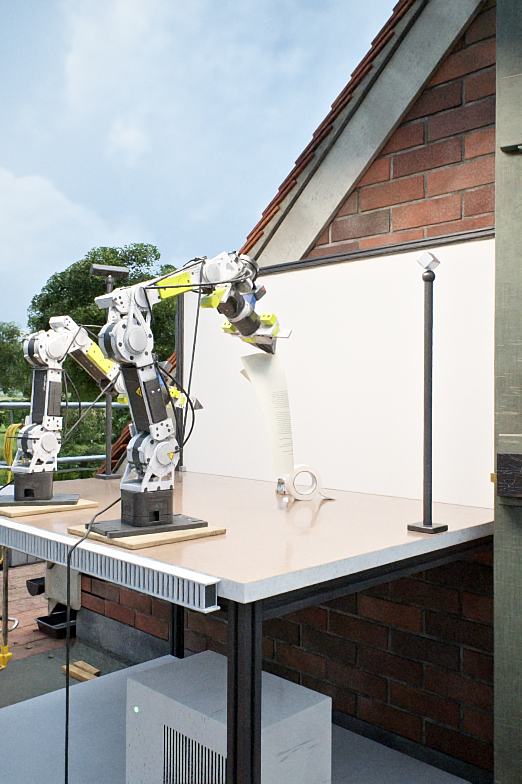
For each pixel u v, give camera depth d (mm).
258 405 2296
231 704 1046
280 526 1468
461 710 1859
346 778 1717
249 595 1021
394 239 2013
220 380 2428
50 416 1713
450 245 1811
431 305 1432
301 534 1384
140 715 1534
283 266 2203
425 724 1929
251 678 1050
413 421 1883
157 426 1359
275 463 1577
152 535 1308
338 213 2160
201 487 2097
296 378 2180
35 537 1389
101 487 2083
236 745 1048
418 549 1339
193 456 2526
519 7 1406
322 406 2106
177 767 1443
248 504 1768
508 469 1364
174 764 1450
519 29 1405
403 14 1965
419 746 1937
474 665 1829
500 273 1418
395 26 1983
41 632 3454
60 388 1730
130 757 1559
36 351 1693
